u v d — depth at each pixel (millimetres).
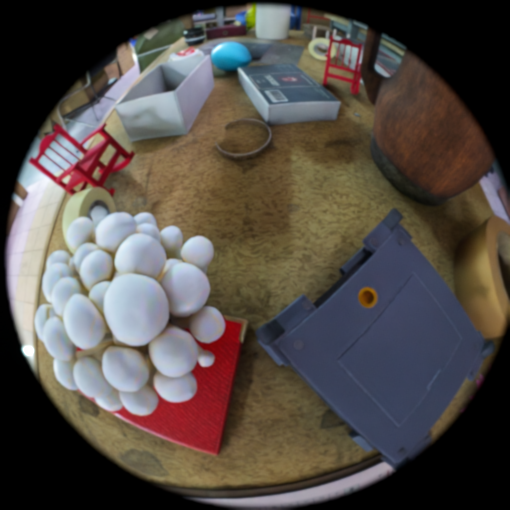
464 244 150
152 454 103
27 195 1261
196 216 175
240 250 164
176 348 66
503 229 120
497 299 96
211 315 85
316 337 91
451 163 115
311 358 88
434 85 83
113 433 106
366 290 99
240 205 178
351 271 115
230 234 169
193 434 106
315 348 90
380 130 160
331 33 376
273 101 195
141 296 60
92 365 59
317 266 160
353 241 167
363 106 247
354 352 88
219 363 125
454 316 90
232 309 148
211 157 199
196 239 90
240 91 252
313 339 91
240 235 168
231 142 207
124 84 1942
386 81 133
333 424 117
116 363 57
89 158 148
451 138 100
